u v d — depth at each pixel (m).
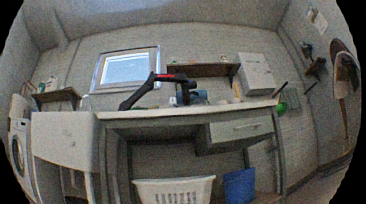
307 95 1.553
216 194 1.108
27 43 1.281
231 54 1.776
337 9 0.365
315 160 1.151
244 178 0.793
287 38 1.834
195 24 2.007
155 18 1.910
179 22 2.018
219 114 0.820
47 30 1.488
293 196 0.879
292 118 1.421
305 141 1.286
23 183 0.379
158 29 1.939
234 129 0.732
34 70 1.678
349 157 0.371
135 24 1.953
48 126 0.698
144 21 1.930
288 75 1.692
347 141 0.562
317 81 1.308
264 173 1.172
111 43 1.830
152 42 1.824
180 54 1.743
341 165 0.502
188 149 1.292
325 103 1.156
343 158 0.546
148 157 1.250
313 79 1.391
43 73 1.637
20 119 0.691
